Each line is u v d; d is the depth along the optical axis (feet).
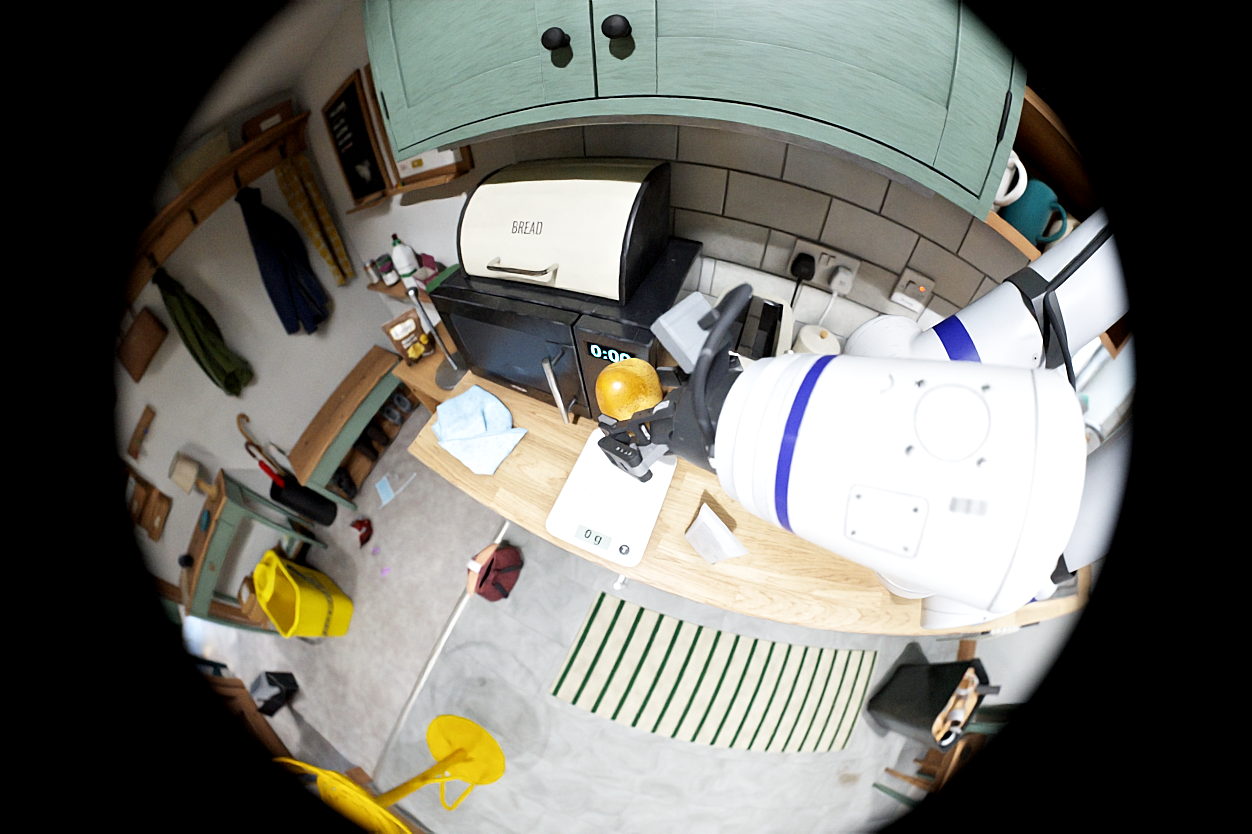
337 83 1.245
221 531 1.386
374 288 3.469
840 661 2.499
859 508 0.266
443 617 3.250
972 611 0.387
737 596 1.266
